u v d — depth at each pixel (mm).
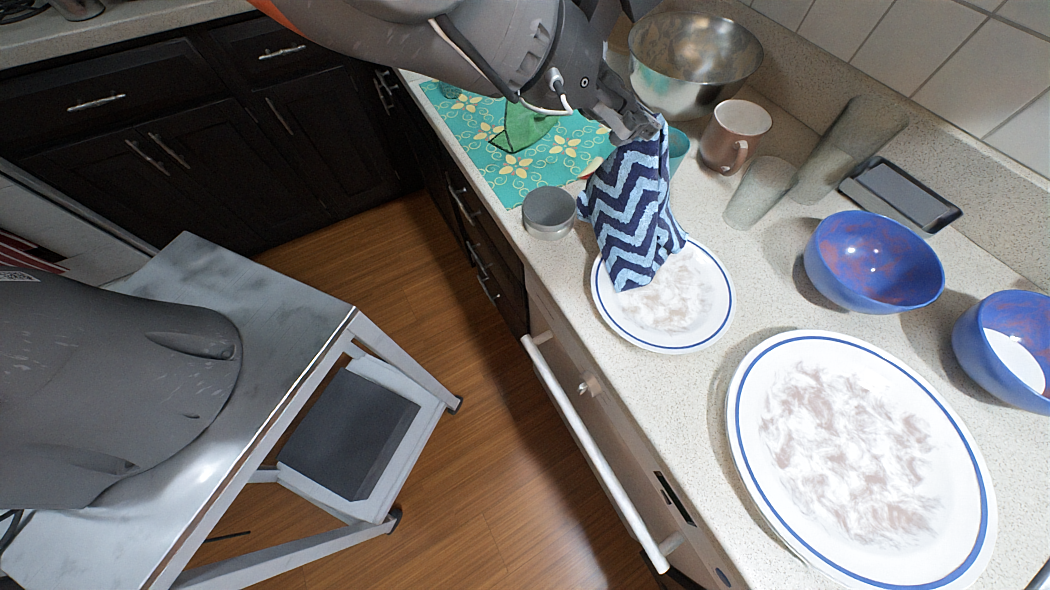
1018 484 380
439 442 1242
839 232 497
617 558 1087
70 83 877
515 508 1149
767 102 691
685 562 593
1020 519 365
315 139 1280
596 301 463
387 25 170
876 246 488
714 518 365
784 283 497
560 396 633
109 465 416
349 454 933
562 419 1157
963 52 468
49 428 344
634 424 428
